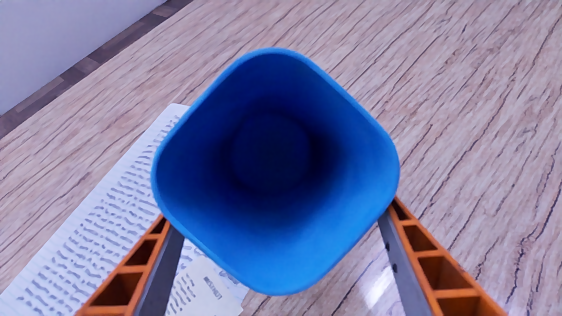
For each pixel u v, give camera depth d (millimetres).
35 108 498
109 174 366
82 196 356
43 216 352
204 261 274
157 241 111
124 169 365
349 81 367
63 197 362
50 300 286
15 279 309
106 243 309
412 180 276
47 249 322
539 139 270
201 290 259
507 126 285
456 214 250
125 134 404
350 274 241
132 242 303
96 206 341
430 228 248
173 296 262
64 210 350
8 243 340
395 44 387
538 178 251
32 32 499
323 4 479
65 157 405
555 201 238
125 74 492
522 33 350
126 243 304
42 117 475
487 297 85
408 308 98
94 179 368
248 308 244
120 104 446
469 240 236
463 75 333
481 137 285
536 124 280
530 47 335
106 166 376
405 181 277
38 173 398
